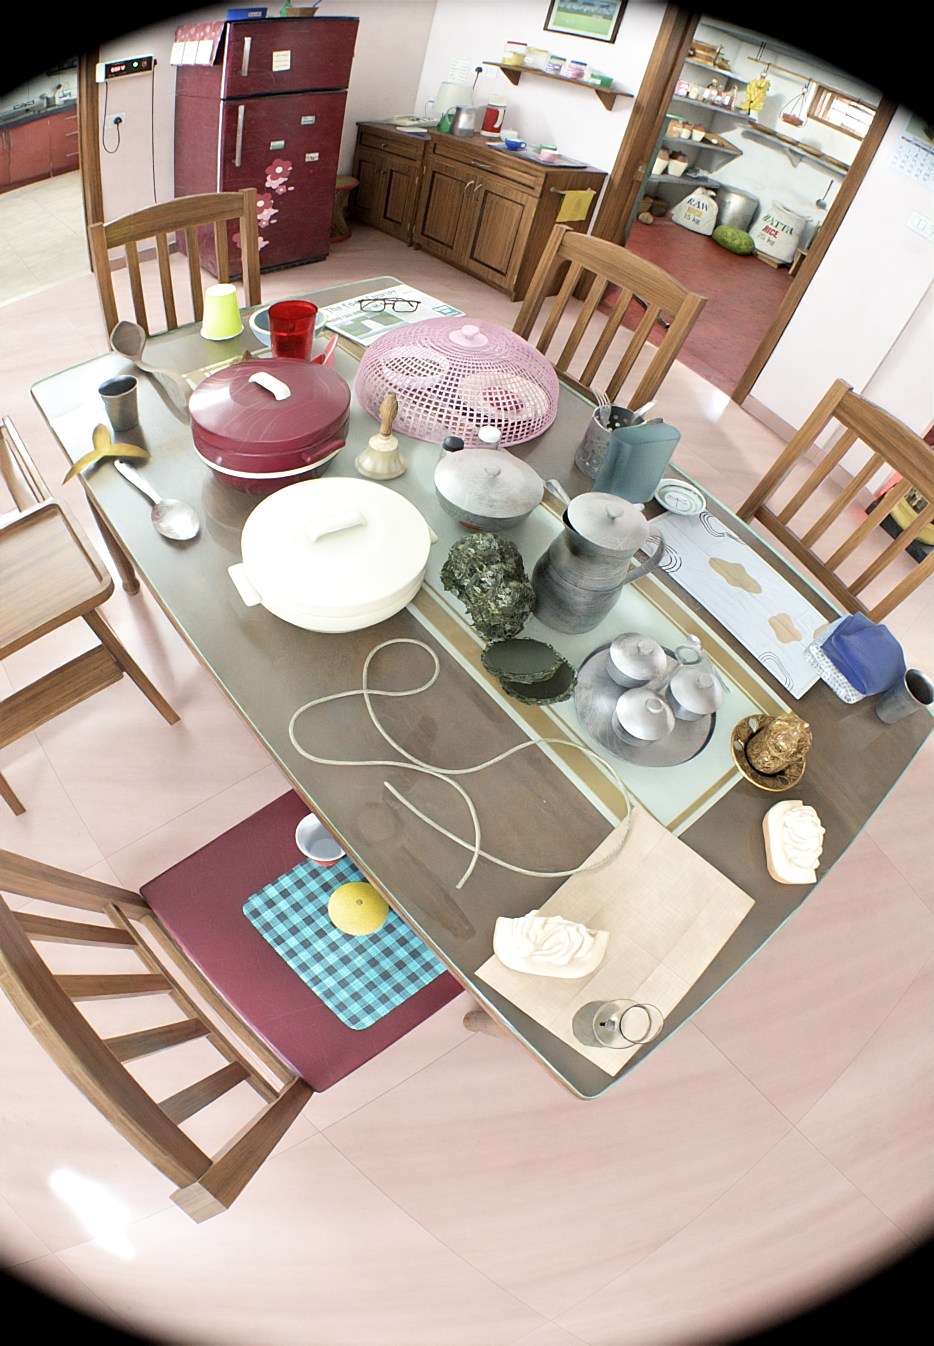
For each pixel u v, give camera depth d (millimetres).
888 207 1551
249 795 1547
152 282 2703
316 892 1029
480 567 912
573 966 696
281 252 2718
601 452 1086
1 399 2150
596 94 2027
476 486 974
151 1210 993
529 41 1958
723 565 1085
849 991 1464
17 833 1396
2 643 814
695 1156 1211
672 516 1125
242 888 1014
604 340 1465
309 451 929
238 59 1571
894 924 1576
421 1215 1090
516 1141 1212
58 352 2335
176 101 1968
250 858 1041
